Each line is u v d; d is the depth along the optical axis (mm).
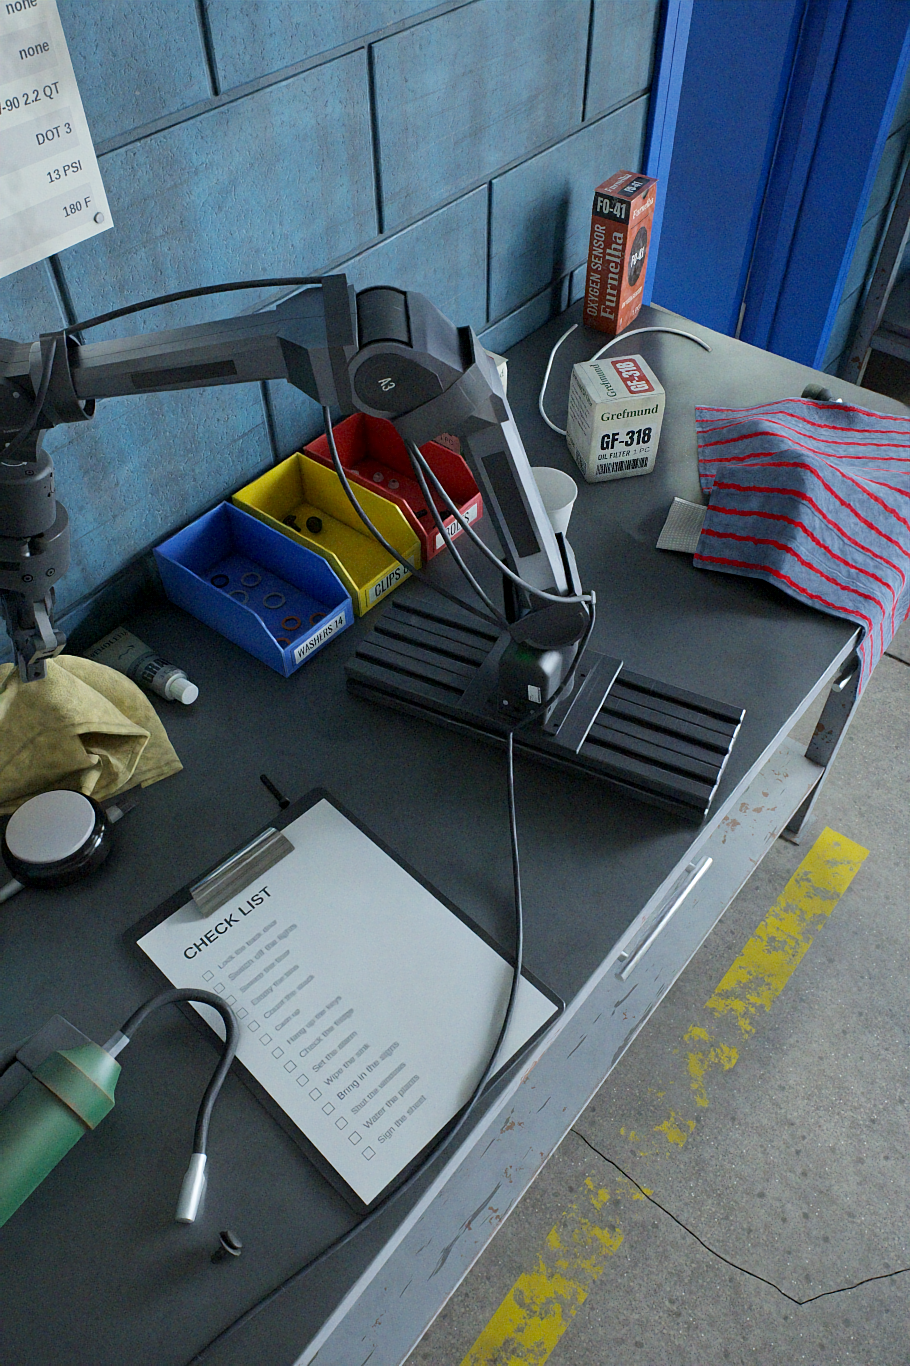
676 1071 1714
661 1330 1475
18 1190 738
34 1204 768
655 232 1685
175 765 1020
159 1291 732
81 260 911
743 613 1168
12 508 783
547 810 996
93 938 908
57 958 896
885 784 2091
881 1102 1682
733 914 1902
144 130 904
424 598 1183
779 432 1338
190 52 899
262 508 1234
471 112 1219
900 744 2157
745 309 2725
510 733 980
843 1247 1544
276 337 710
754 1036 1753
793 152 2408
